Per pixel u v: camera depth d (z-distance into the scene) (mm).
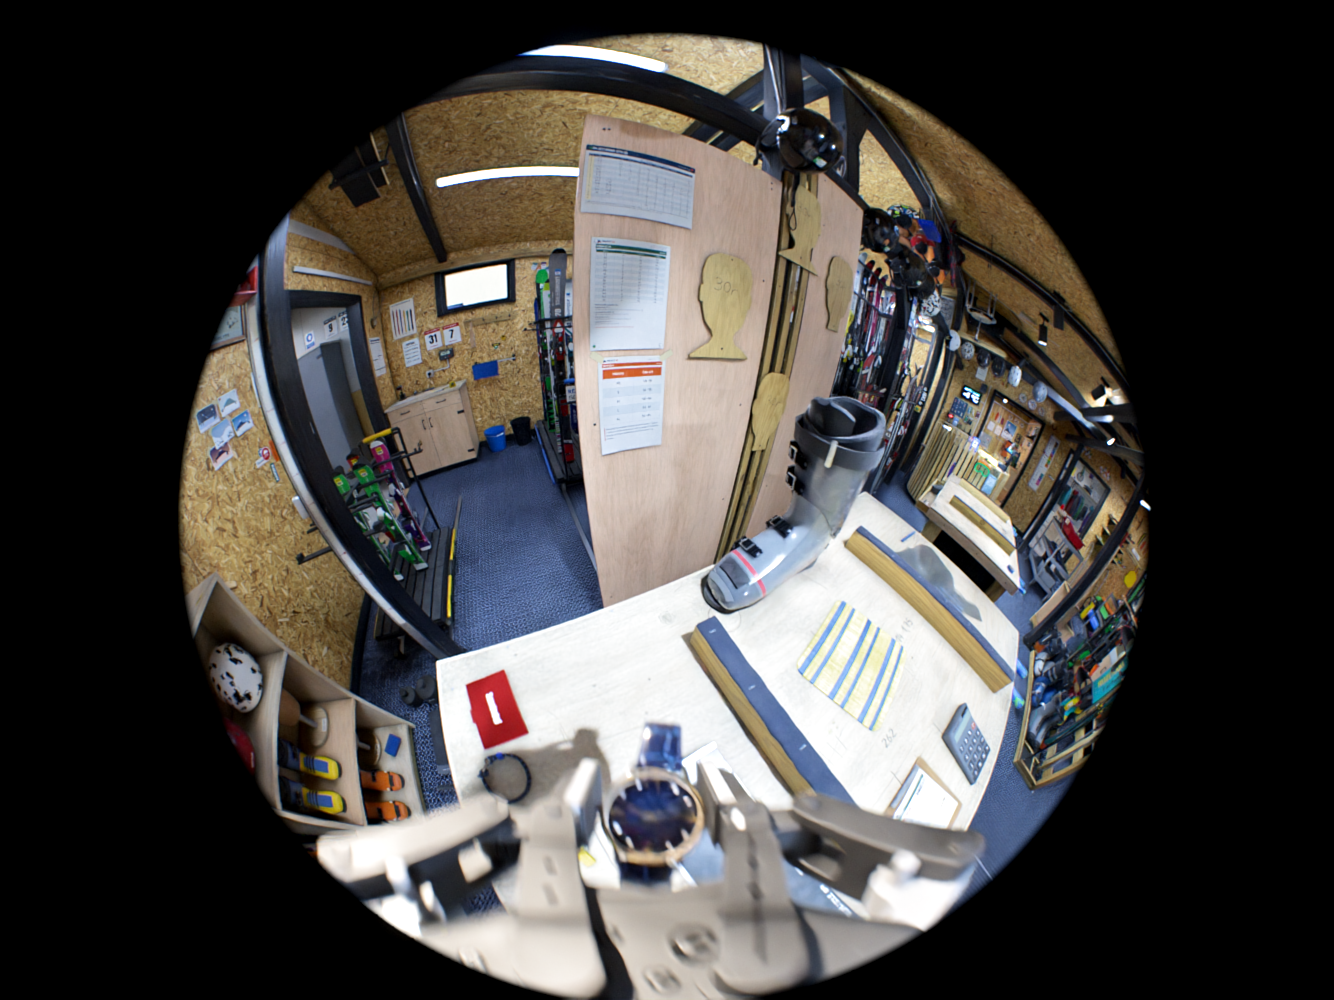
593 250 431
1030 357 1141
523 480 2453
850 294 800
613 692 358
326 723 322
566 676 369
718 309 657
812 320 832
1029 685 662
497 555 1719
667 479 993
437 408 2095
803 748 243
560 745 286
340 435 1523
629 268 495
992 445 4544
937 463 2230
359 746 461
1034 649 866
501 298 2125
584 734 304
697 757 280
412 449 2148
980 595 484
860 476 352
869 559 573
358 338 1145
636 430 805
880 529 705
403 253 1029
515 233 1559
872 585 534
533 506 2161
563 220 1570
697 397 838
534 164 721
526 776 241
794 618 472
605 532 998
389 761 529
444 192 619
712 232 494
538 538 1876
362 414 1839
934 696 305
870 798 201
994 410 4133
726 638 372
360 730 560
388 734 626
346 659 765
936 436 2240
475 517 2001
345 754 295
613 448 803
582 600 1525
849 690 350
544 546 1828
